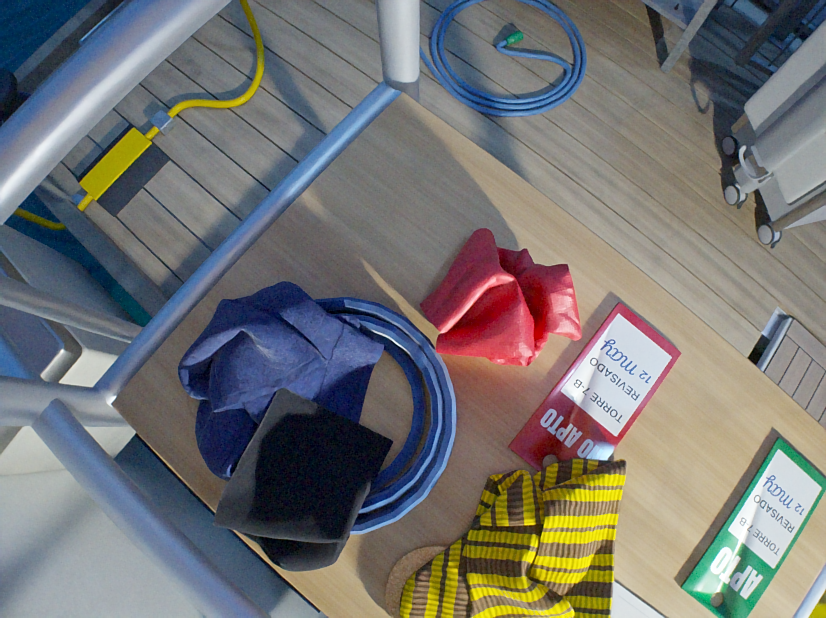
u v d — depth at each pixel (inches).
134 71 11.06
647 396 19.35
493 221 21.08
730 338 57.28
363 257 20.76
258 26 67.26
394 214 21.16
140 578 43.15
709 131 63.69
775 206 55.60
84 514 44.72
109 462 16.57
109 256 57.00
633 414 19.20
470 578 17.41
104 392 20.44
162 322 21.05
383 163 21.68
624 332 19.91
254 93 64.73
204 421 18.06
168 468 68.21
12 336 38.84
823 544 17.99
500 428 19.25
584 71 64.51
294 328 18.16
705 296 58.42
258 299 18.67
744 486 18.62
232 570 57.55
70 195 61.83
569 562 17.34
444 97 64.34
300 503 17.15
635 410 19.24
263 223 22.12
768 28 55.43
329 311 19.79
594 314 20.20
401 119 22.16
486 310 18.55
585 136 63.08
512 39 65.01
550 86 64.74
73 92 10.32
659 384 19.45
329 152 22.82
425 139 21.93
